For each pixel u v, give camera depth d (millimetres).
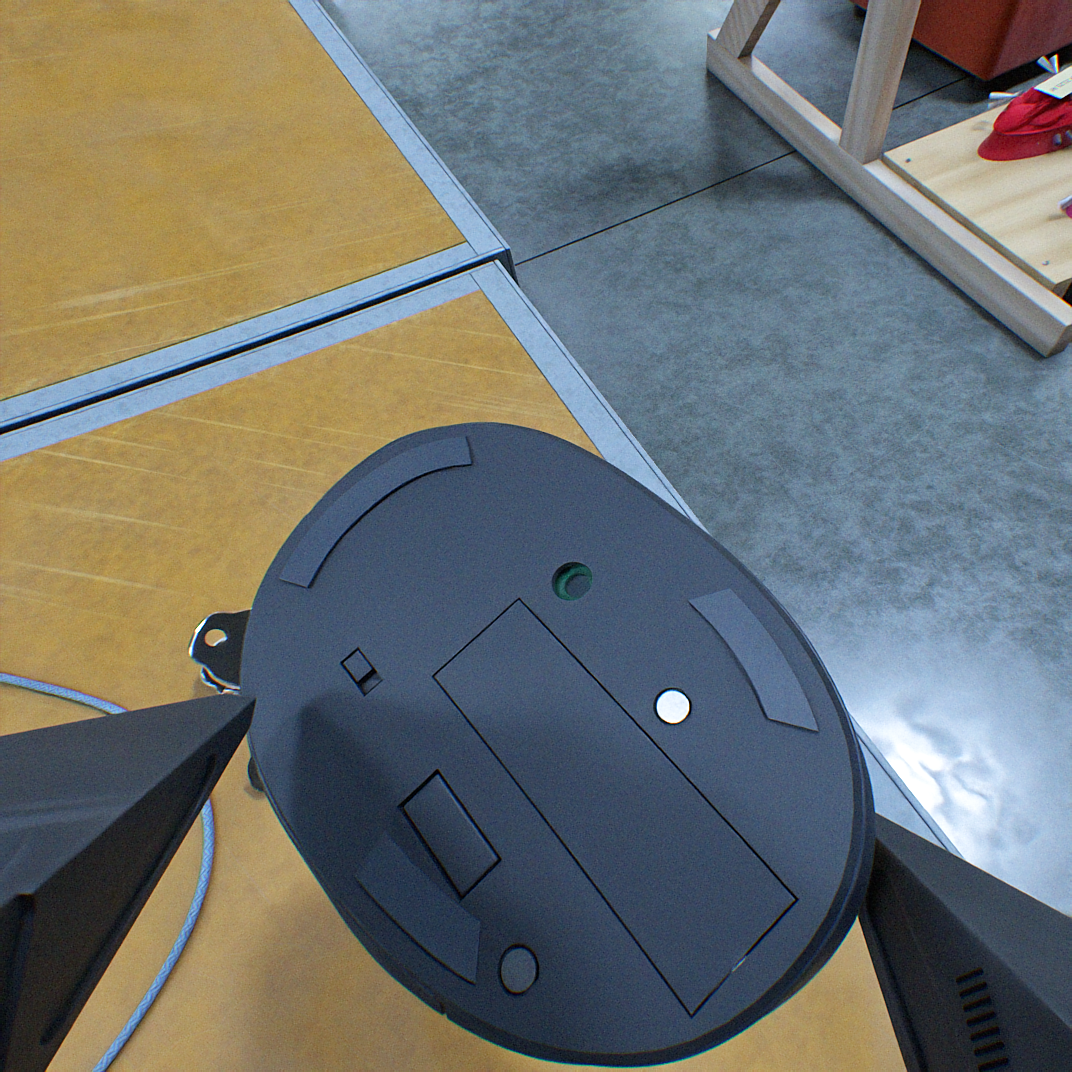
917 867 106
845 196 1827
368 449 377
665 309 1679
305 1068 248
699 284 1712
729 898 98
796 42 2189
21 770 84
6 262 475
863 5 2124
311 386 404
